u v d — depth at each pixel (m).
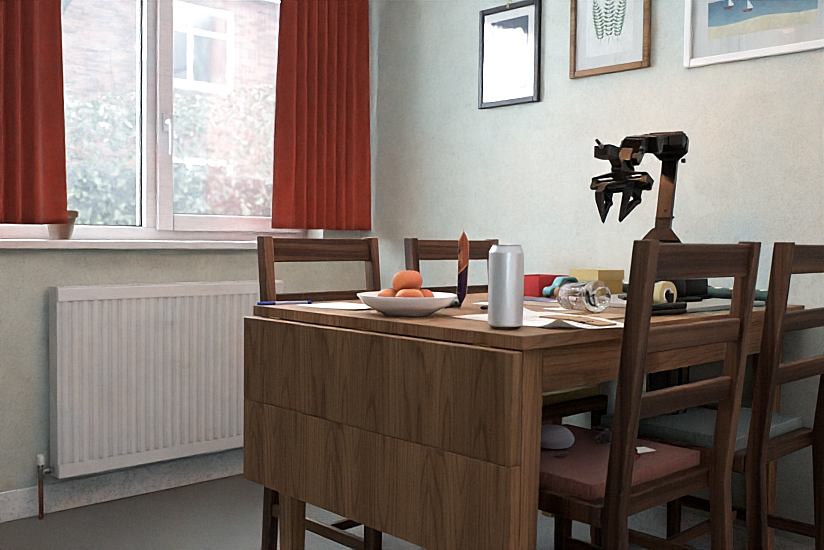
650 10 2.650
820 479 2.141
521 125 3.041
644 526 2.691
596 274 2.521
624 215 1.962
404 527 1.681
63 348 2.741
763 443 1.863
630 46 2.704
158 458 2.982
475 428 1.539
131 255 2.992
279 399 1.986
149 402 2.954
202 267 3.185
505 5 3.061
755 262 1.710
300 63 3.345
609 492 1.511
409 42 3.453
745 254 1.694
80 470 2.793
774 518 2.234
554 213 2.943
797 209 2.342
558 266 2.935
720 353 2.093
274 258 2.318
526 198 3.031
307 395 1.906
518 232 3.060
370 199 3.602
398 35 3.500
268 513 2.295
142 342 2.927
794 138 2.344
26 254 2.747
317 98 3.424
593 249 2.830
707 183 2.533
